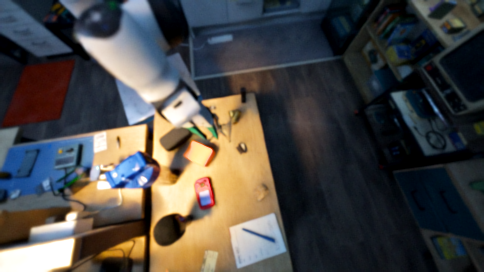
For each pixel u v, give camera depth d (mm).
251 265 649
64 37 1737
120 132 821
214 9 1814
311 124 1652
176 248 675
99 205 703
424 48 1272
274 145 1583
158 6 287
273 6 1989
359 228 1324
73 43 1830
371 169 1484
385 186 1431
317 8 1994
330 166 1501
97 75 1932
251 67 1923
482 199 911
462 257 1138
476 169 968
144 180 517
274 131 1634
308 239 1305
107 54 219
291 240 1305
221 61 1964
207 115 429
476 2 1004
